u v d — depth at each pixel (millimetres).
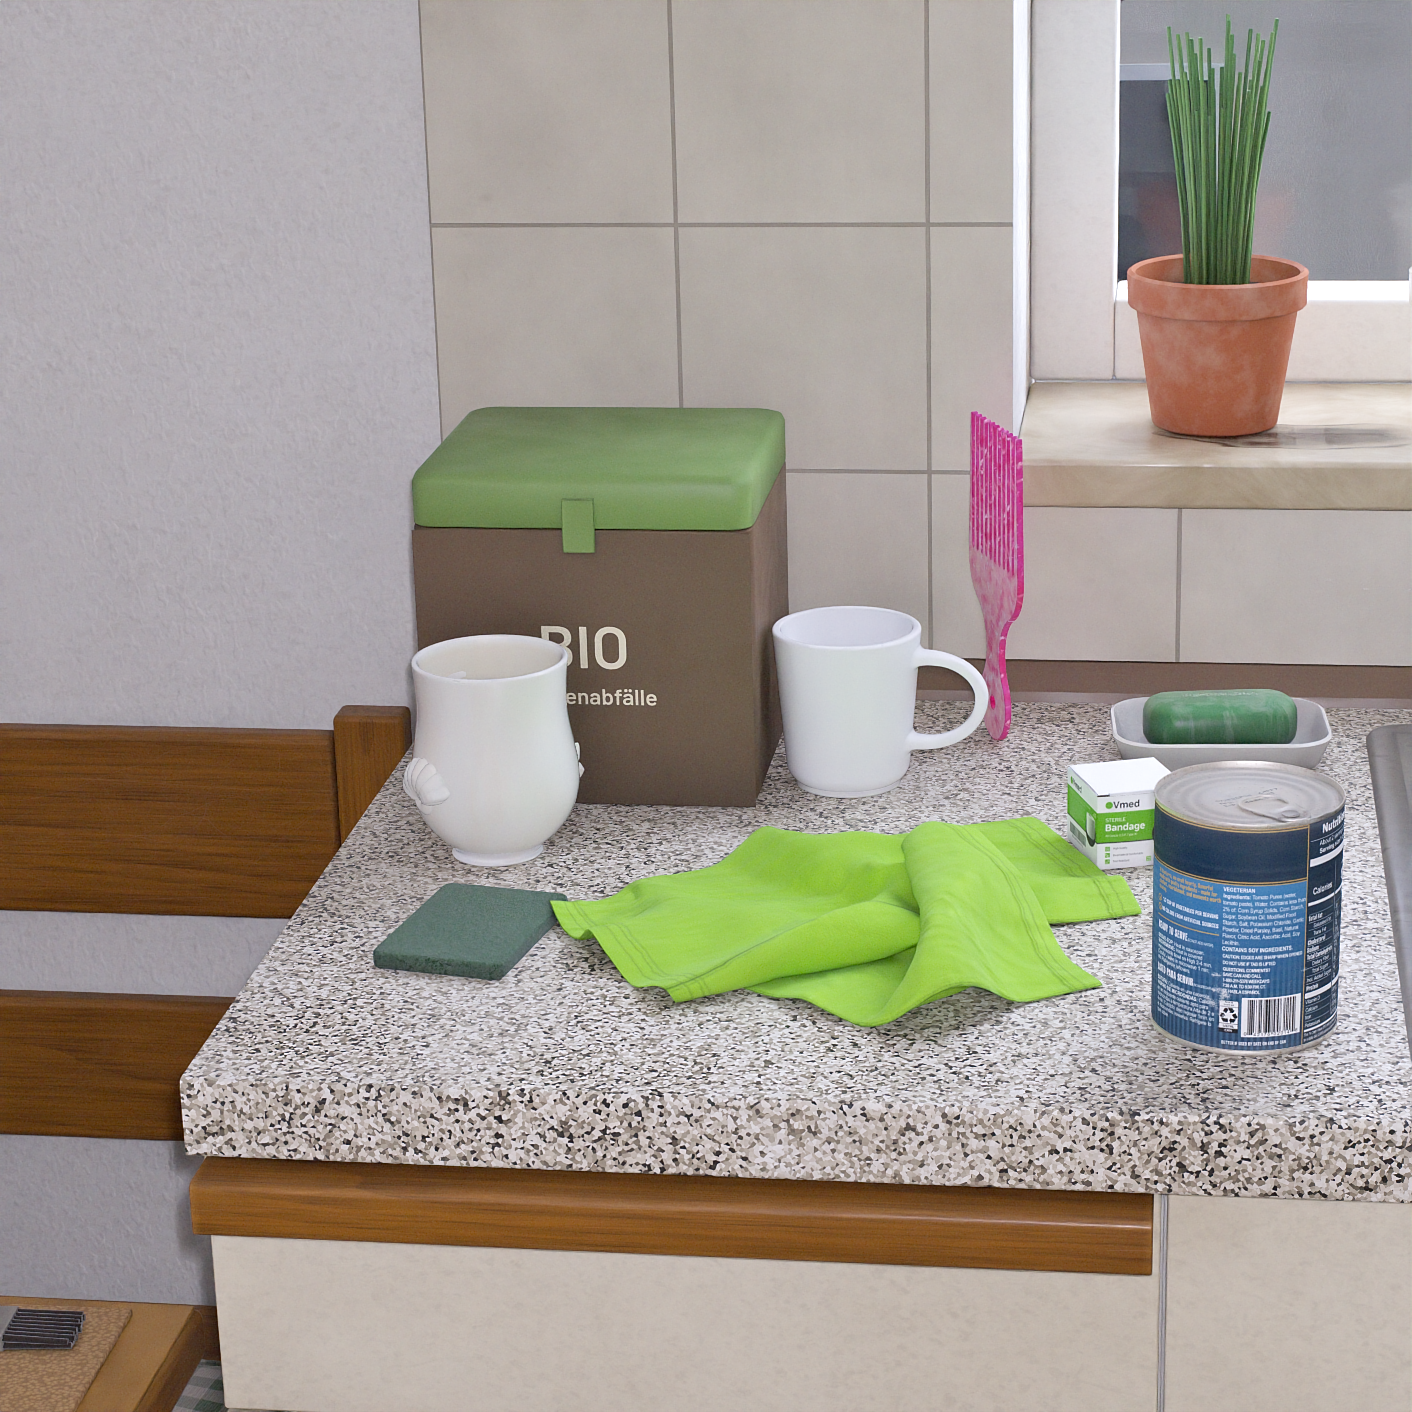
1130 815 1743
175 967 2183
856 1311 1539
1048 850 1772
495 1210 1510
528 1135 1512
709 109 1950
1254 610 1998
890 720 1851
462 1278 1563
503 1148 1516
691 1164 1505
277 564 2085
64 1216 2254
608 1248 1508
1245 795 1535
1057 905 1683
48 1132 2190
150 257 2034
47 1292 2275
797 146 1950
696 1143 1501
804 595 2035
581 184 1975
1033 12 2110
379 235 2009
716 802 1856
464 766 1743
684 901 1684
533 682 1737
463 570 1834
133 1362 1622
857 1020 1565
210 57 1989
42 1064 2174
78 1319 1642
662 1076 1518
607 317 1998
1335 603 1990
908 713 1862
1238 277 2014
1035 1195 1495
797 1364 1552
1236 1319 1512
